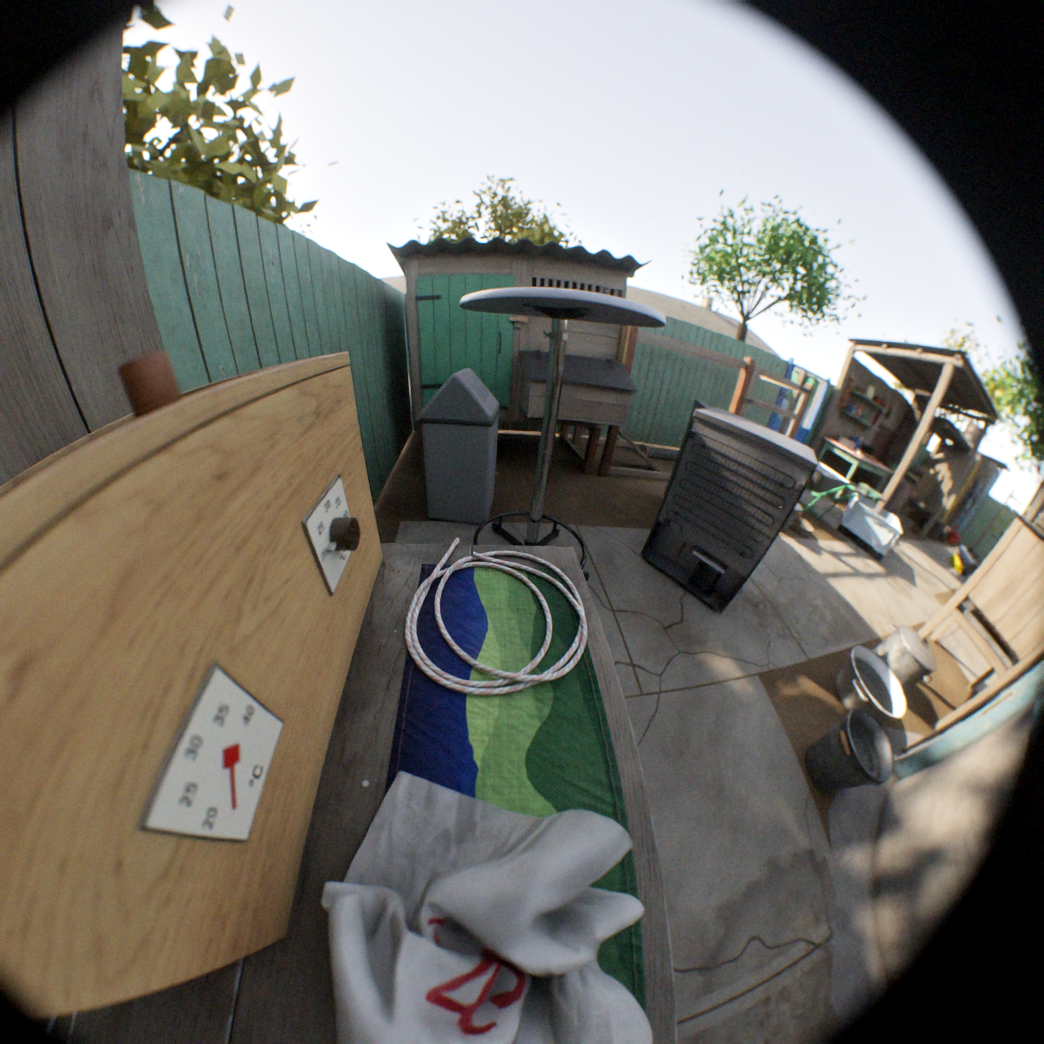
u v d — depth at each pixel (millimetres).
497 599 333
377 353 1740
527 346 1696
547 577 348
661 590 1290
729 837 462
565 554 389
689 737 746
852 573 1194
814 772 468
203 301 425
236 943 61
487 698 244
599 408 1635
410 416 3008
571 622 302
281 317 722
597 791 172
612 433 2035
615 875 122
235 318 539
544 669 262
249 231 468
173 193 231
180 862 58
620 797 165
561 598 329
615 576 1387
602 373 1552
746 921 255
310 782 173
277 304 685
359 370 1466
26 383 112
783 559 1393
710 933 275
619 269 1265
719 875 390
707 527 1069
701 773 643
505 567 364
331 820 165
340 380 227
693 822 536
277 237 581
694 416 950
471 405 1317
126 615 65
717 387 2220
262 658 141
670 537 1374
